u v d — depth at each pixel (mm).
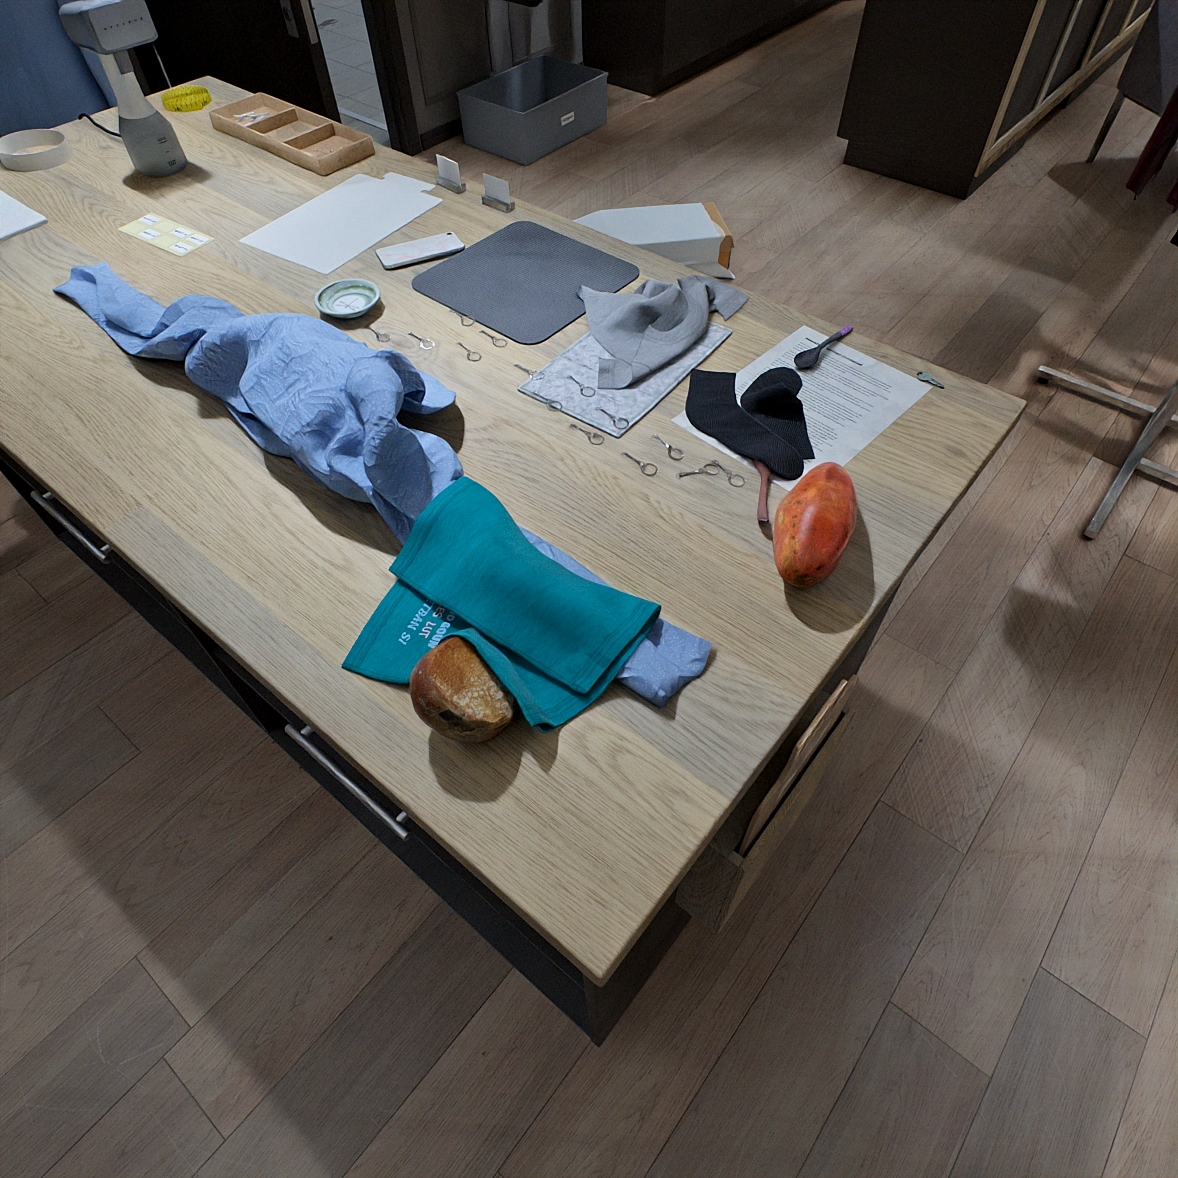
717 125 3776
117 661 1868
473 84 3663
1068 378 2447
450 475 869
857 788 1649
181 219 1343
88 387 1052
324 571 845
